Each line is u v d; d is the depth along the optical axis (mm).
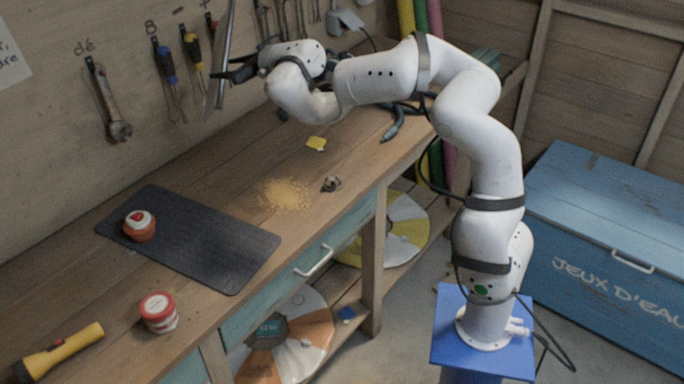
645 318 1886
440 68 952
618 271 1850
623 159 2231
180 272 1275
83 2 1207
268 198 1466
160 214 1421
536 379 1978
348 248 2195
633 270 1810
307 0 1794
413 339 2113
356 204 1515
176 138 1583
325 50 1790
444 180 2818
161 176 1546
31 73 1179
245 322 1298
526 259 1000
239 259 1299
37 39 1160
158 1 1355
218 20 1531
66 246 1348
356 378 1994
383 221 1725
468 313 1151
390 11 2345
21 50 1144
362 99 948
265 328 1917
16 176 1246
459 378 1249
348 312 1981
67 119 1289
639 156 2130
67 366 1100
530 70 2225
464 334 1186
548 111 2328
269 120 1747
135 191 1499
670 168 2127
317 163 1577
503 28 2252
